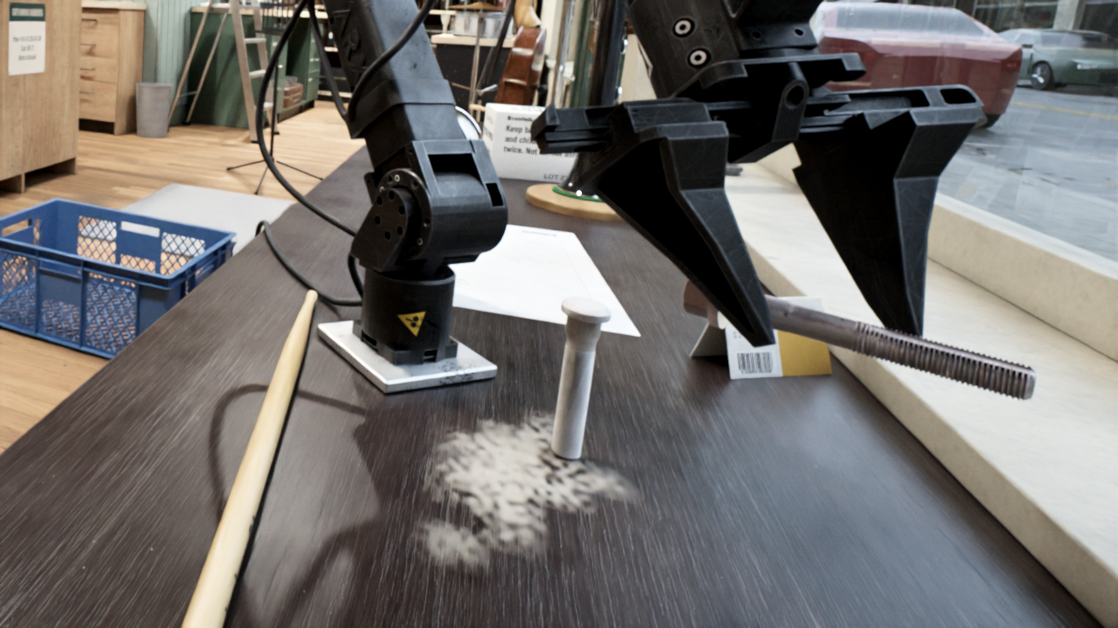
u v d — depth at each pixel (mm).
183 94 5025
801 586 321
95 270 1737
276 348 527
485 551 334
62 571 311
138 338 533
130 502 356
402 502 365
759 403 480
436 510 360
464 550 334
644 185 313
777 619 302
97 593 300
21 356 1748
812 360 525
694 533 352
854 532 358
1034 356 512
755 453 422
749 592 316
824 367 526
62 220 2248
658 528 355
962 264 682
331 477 383
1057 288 567
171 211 3031
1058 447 396
